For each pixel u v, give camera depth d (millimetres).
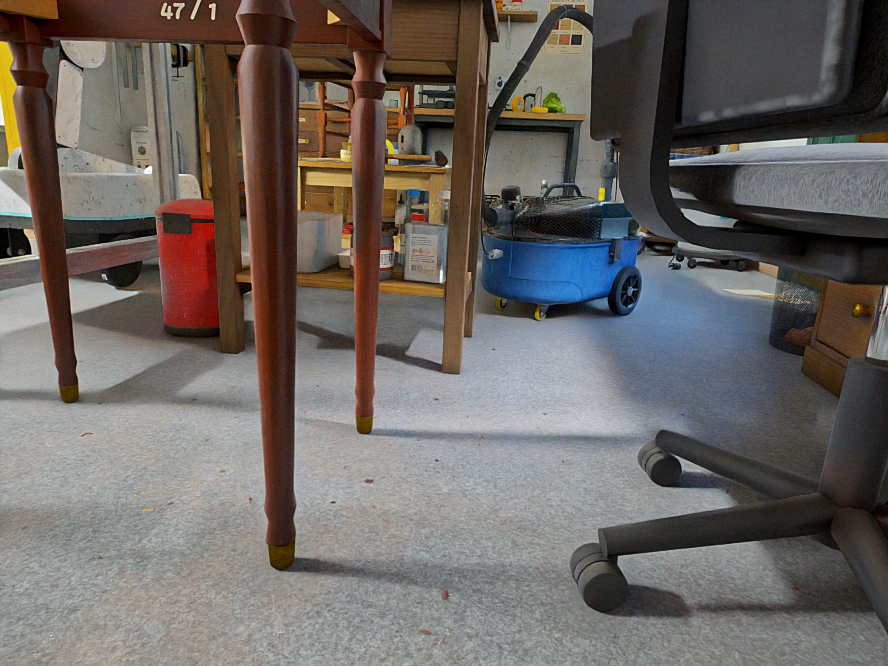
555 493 816
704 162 546
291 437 598
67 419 969
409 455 905
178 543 670
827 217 389
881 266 449
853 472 580
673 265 3015
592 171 4411
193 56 4151
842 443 586
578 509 780
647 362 1435
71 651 517
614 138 682
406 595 606
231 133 1230
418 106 4035
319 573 632
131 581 606
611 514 772
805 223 424
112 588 595
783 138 391
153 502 747
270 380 570
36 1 853
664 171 472
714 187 499
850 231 403
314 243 1333
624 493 825
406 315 1783
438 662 525
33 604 568
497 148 4463
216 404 1059
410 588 616
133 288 1964
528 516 758
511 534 718
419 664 521
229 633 545
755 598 627
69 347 1011
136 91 3581
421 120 3926
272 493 606
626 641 559
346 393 1141
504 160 4478
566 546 700
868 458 572
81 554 643
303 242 1320
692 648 555
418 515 748
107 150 3374
